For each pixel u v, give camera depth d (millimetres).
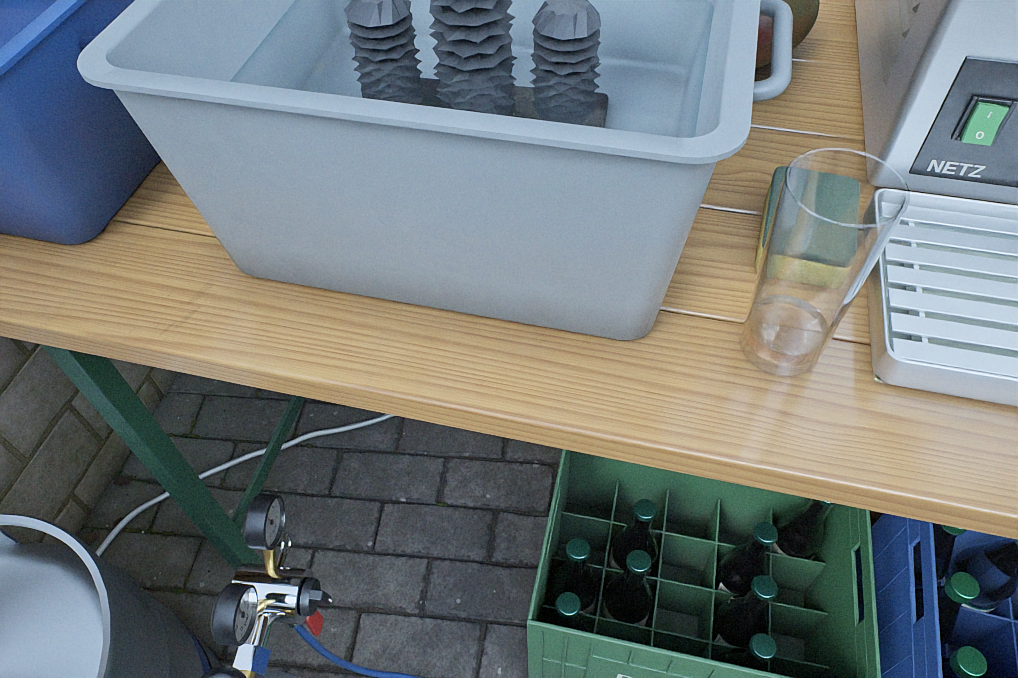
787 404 495
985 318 505
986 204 565
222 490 1321
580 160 392
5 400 1082
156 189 648
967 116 529
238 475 1338
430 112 389
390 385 514
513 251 471
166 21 477
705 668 876
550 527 959
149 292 574
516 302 518
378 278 534
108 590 811
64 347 573
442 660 1135
